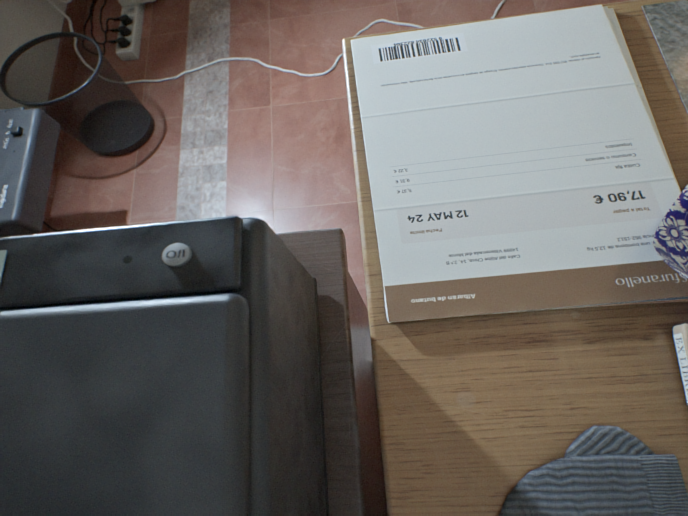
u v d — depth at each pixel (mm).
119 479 173
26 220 892
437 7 1404
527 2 1369
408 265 321
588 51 367
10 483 178
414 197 339
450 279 313
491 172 339
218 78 1407
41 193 940
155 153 1332
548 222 320
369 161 355
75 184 1326
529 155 340
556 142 341
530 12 1354
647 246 305
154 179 1300
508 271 311
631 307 299
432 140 355
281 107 1338
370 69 387
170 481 171
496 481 272
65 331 198
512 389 290
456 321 309
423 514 271
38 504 174
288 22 1456
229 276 213
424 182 343
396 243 328
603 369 287
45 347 196
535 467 273
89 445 179
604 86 354
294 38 1428
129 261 222
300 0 1484
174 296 217
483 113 358
